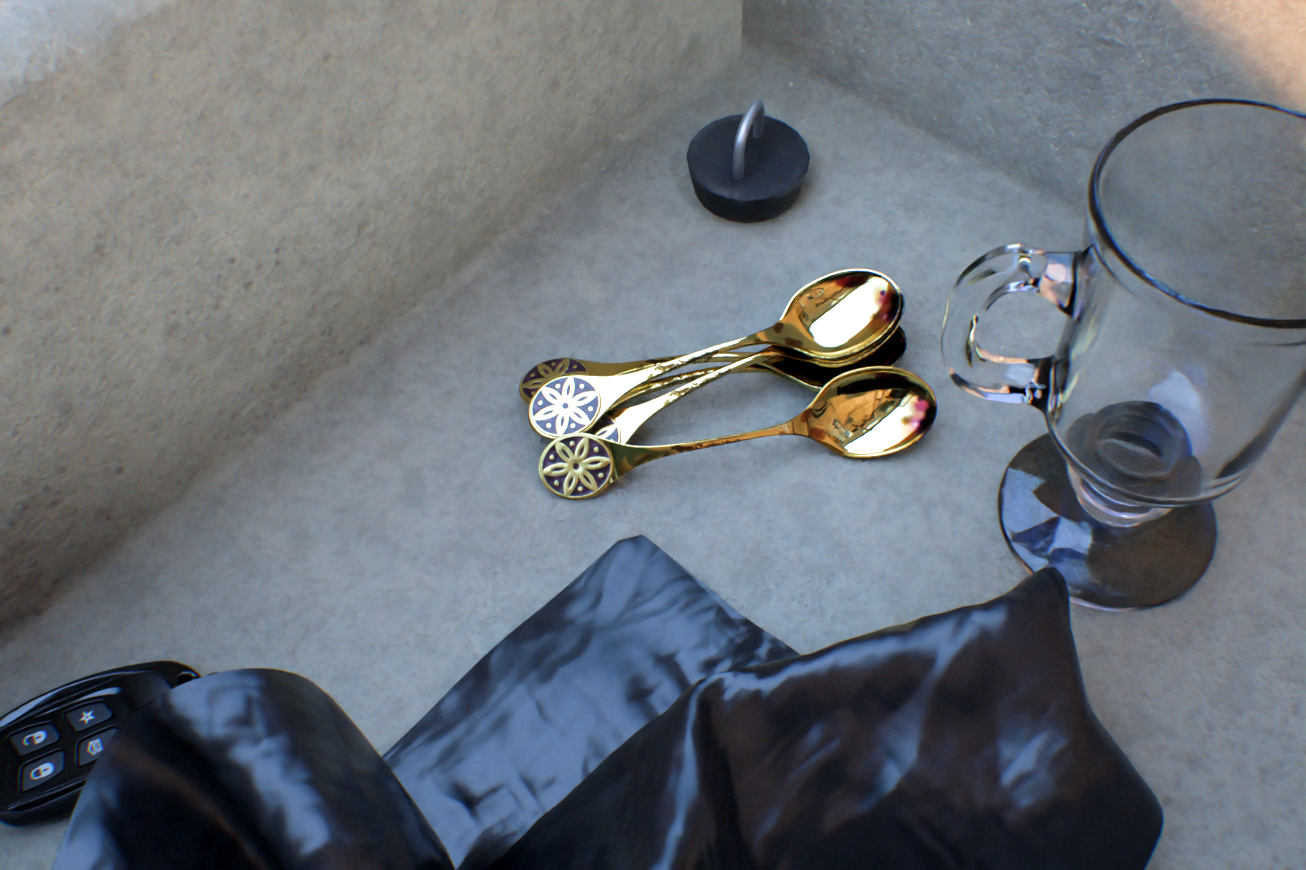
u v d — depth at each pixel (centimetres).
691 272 52.3
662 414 48.6
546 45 49.1
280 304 45.5
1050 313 50.8
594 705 41.3
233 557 45.6
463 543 45.7
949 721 36.9
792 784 37.3
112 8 34.9
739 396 48.9
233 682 32.8
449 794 40.5
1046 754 36.5
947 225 53.4
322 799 31.9
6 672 43.4
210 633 44.1
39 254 36.8
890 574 44.7
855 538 45.5
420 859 33.1
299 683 34.3
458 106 47.1
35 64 33.9
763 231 53.4
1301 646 43.0
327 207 44.7
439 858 34.4
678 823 33.6
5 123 33.8
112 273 39.1
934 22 51.7
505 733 41.2
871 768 37.3
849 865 37.6
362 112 43.6
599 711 41.2
